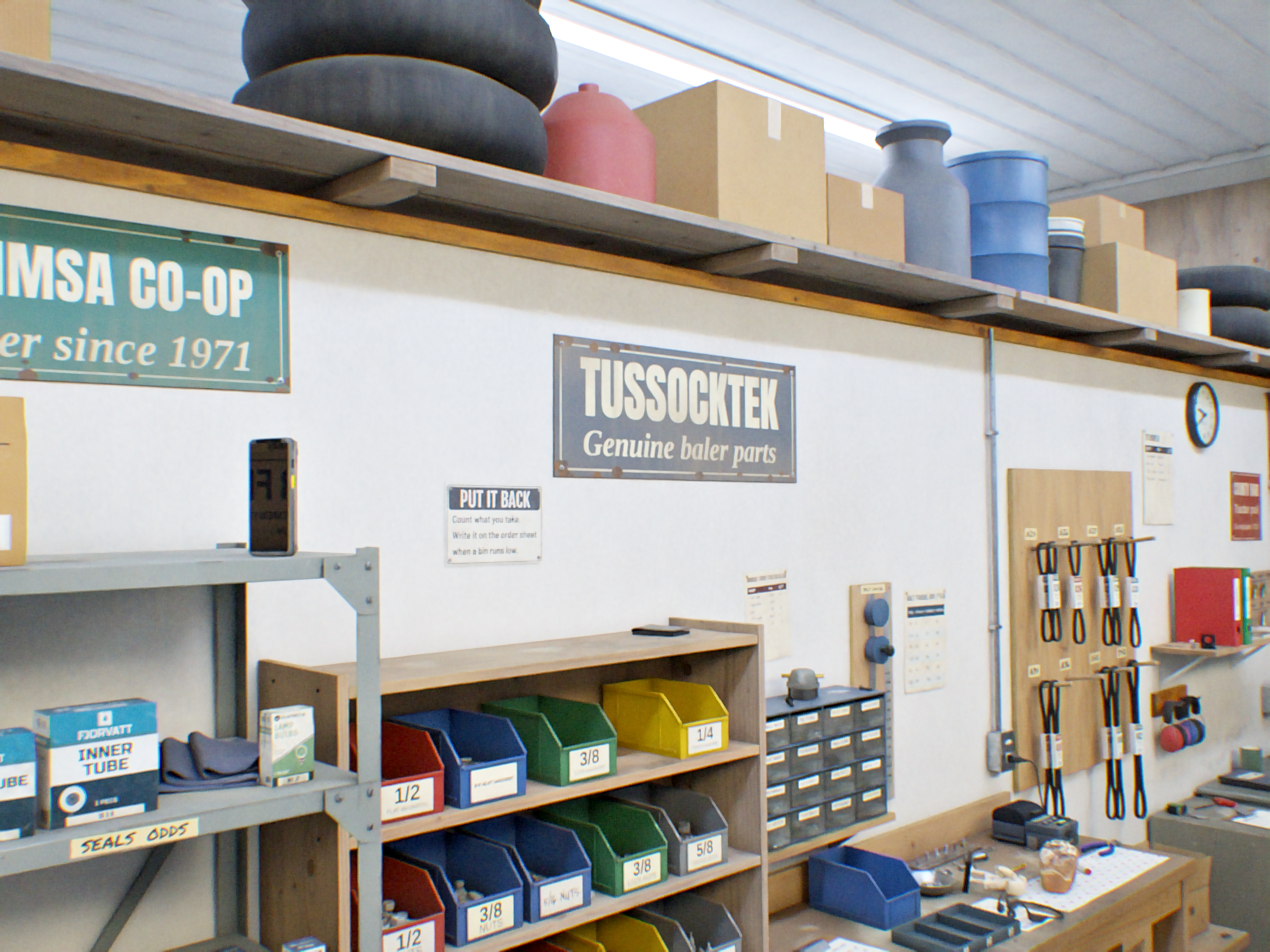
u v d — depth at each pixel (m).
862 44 4.507
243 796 1.524
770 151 2.778
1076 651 3.963
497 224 2.428
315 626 2.055
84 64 4.609
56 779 1.372
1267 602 5.257
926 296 3.331
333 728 1.791
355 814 1.585
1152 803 4.397
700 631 2.533
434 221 2.396
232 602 1.937
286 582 2.019
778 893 2.862
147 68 4.665
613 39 4.199
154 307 1.872
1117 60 4.693
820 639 3.036
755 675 2.464
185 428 1.905
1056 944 2.672
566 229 2.479
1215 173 6.029
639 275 2.606
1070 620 3.939
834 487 3.094
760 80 4.741
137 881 1.818
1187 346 4.473
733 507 2.818
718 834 2.387
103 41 4.389
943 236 3.344
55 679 1.758
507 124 2.076
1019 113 5.327
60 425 1.773
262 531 1.582
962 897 2.938
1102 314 3.745
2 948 1.697
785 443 2.954
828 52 4.560
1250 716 5.112
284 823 1.903
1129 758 4.271
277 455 1.573
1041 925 2.736
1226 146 5.851
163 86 4.832
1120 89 5.026
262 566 1.509
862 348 3.198
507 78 2.150
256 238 1.998
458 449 2.273
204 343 1.927
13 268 1.730
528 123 2.134
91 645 1.795
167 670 1.874
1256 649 4.894
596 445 2.515
